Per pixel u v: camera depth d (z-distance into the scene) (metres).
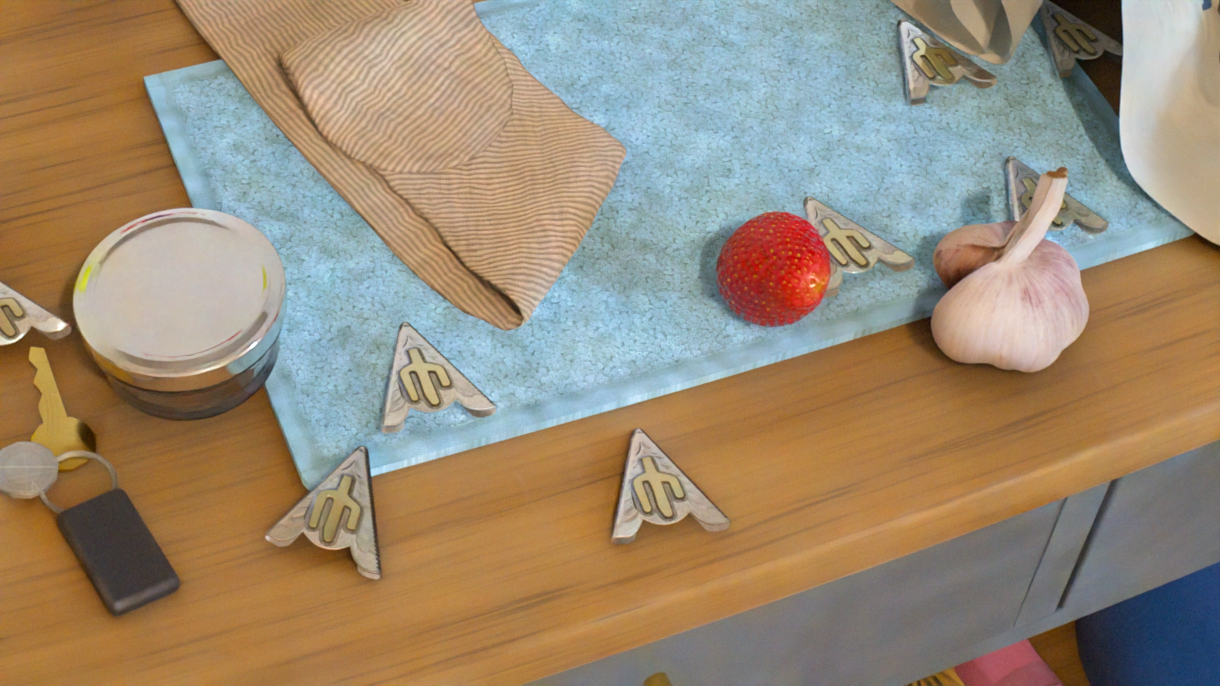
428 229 0.797
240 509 0.715
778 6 0.895
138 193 0.811
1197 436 0.770
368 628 0.685
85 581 0.691
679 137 0.840
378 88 0.836
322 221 0.801
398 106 0.832
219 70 0.853
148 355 0.713
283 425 0.735
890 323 0.780
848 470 0.737
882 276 0.795
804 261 0.741
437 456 0.733
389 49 0.845
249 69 0.850
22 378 0.748
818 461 0.740
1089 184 0.832
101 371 0.752
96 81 0.851
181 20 0.878
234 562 0.700
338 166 0.817
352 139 0.820
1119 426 0.754
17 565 0.693
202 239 0.747
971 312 0.746
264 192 0.809
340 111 0.828
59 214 0.802
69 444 0.726
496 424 0.740
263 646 0.678
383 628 0.685
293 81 0.845
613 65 0.866
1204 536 0.886
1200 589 1.326
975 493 0.733
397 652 0.679
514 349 0.763
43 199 0.807
